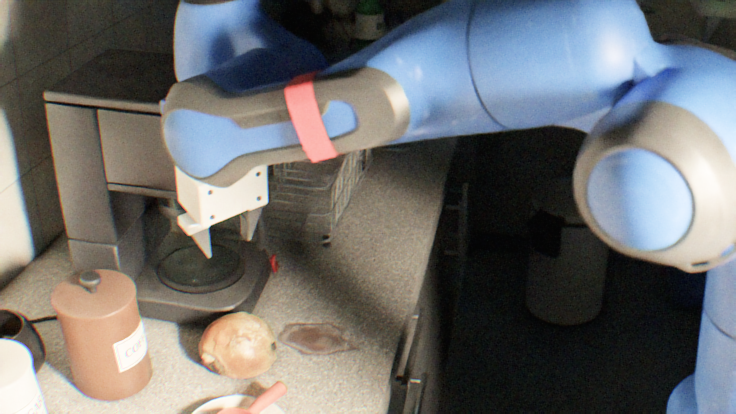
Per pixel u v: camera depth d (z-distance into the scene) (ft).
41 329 2.820
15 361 2.181
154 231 3.374
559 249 7.819
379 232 4.157
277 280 3.572
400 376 3.507
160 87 2.988
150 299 3.041
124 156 2.865
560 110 1.822
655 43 1.938
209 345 2.822
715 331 1.773
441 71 1.849
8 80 3.131
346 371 3.008
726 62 1.928
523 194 9.316
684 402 2.186
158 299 3.051
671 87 1.698
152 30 4.684
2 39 3.076
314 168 4.801
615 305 8.551
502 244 9.440
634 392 7.098
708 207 1.512
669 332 8.107
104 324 2.465
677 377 7.358
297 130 1.855
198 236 2.556
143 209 3.260
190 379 2.768
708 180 1.511
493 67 1.801
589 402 6.911
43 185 3.426
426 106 1.864
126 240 3.063
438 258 5.751
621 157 1.538
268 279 3.567
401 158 5.097
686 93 1.675
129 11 4.357
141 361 2.636
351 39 7.381
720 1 8.218
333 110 1.851
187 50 2.270
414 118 1.867
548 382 7.153
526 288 8.356
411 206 4.487
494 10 1.843
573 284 7.923
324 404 2.789
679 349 7.817
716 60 1.913
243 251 3.552
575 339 7.876
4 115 3.098
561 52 1.748
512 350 7.597
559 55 1.749
